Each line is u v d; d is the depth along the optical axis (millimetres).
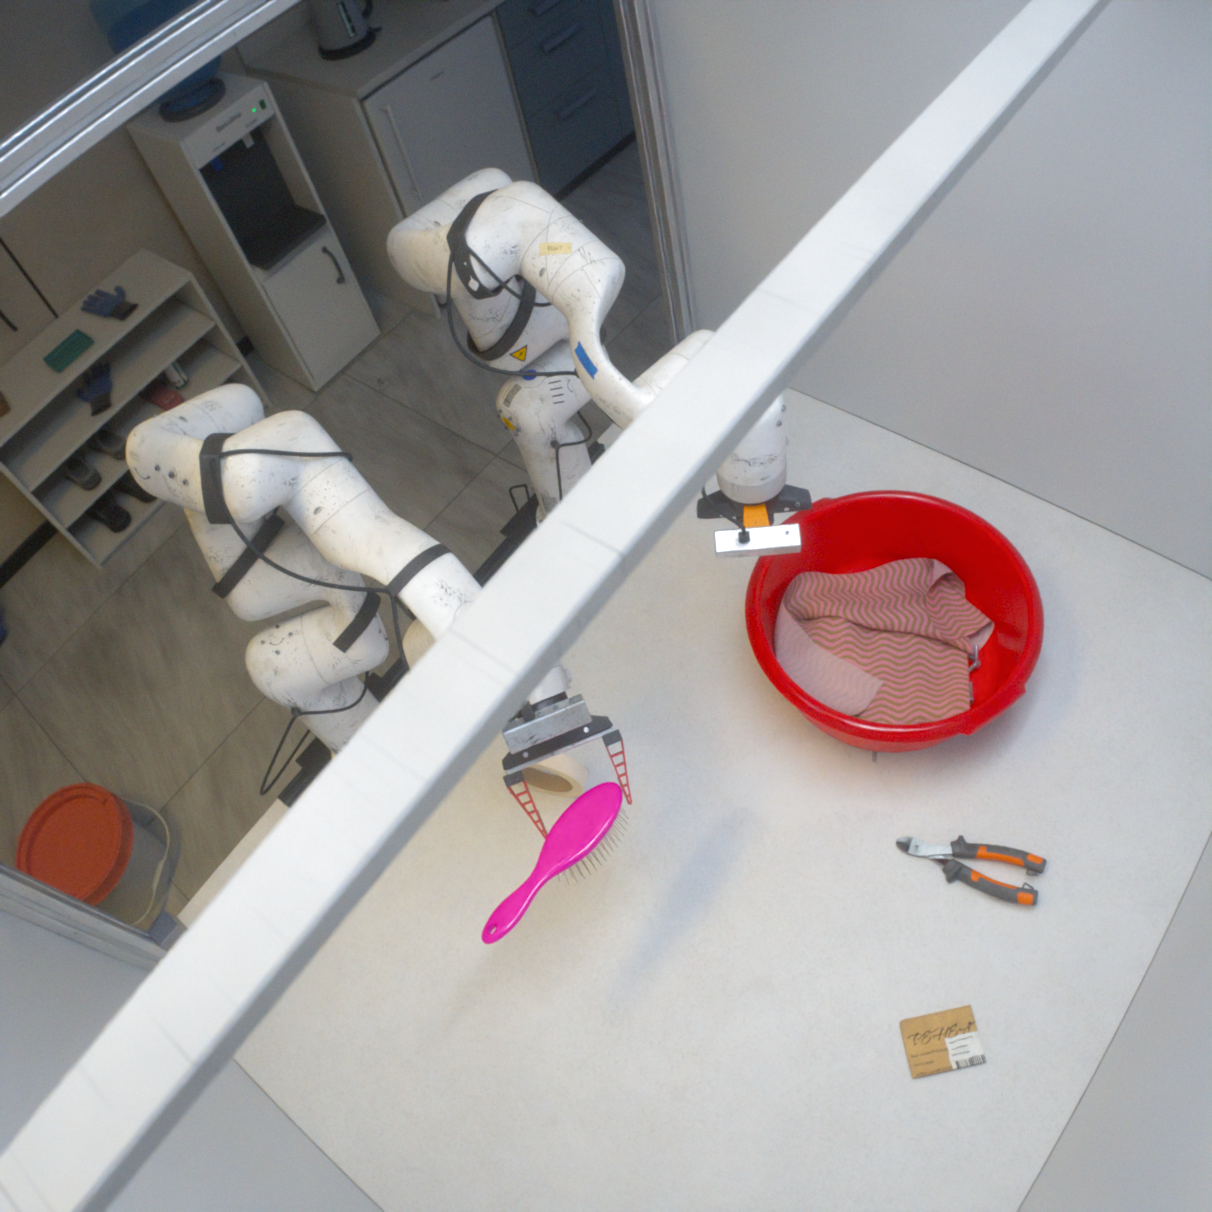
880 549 1422
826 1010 1134
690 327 1687
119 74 714
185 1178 771
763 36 1136
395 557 945
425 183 2933
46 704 2705
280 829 310
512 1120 1121
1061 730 1268
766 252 1445
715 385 382
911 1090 1068
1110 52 878
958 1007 1104
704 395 380
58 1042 821
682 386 384
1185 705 1253
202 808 2439
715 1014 1154
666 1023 1157
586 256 964
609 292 974
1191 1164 593
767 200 1359
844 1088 1083
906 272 1300
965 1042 1081
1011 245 1151
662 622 1460
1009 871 1183
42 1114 269
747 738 1340
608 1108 1113
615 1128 1100
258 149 2699
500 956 1233
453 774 320
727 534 1013
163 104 2471
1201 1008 790
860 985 1143
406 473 2935
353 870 299
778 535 1005
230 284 2934
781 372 384
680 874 1255
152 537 2985
